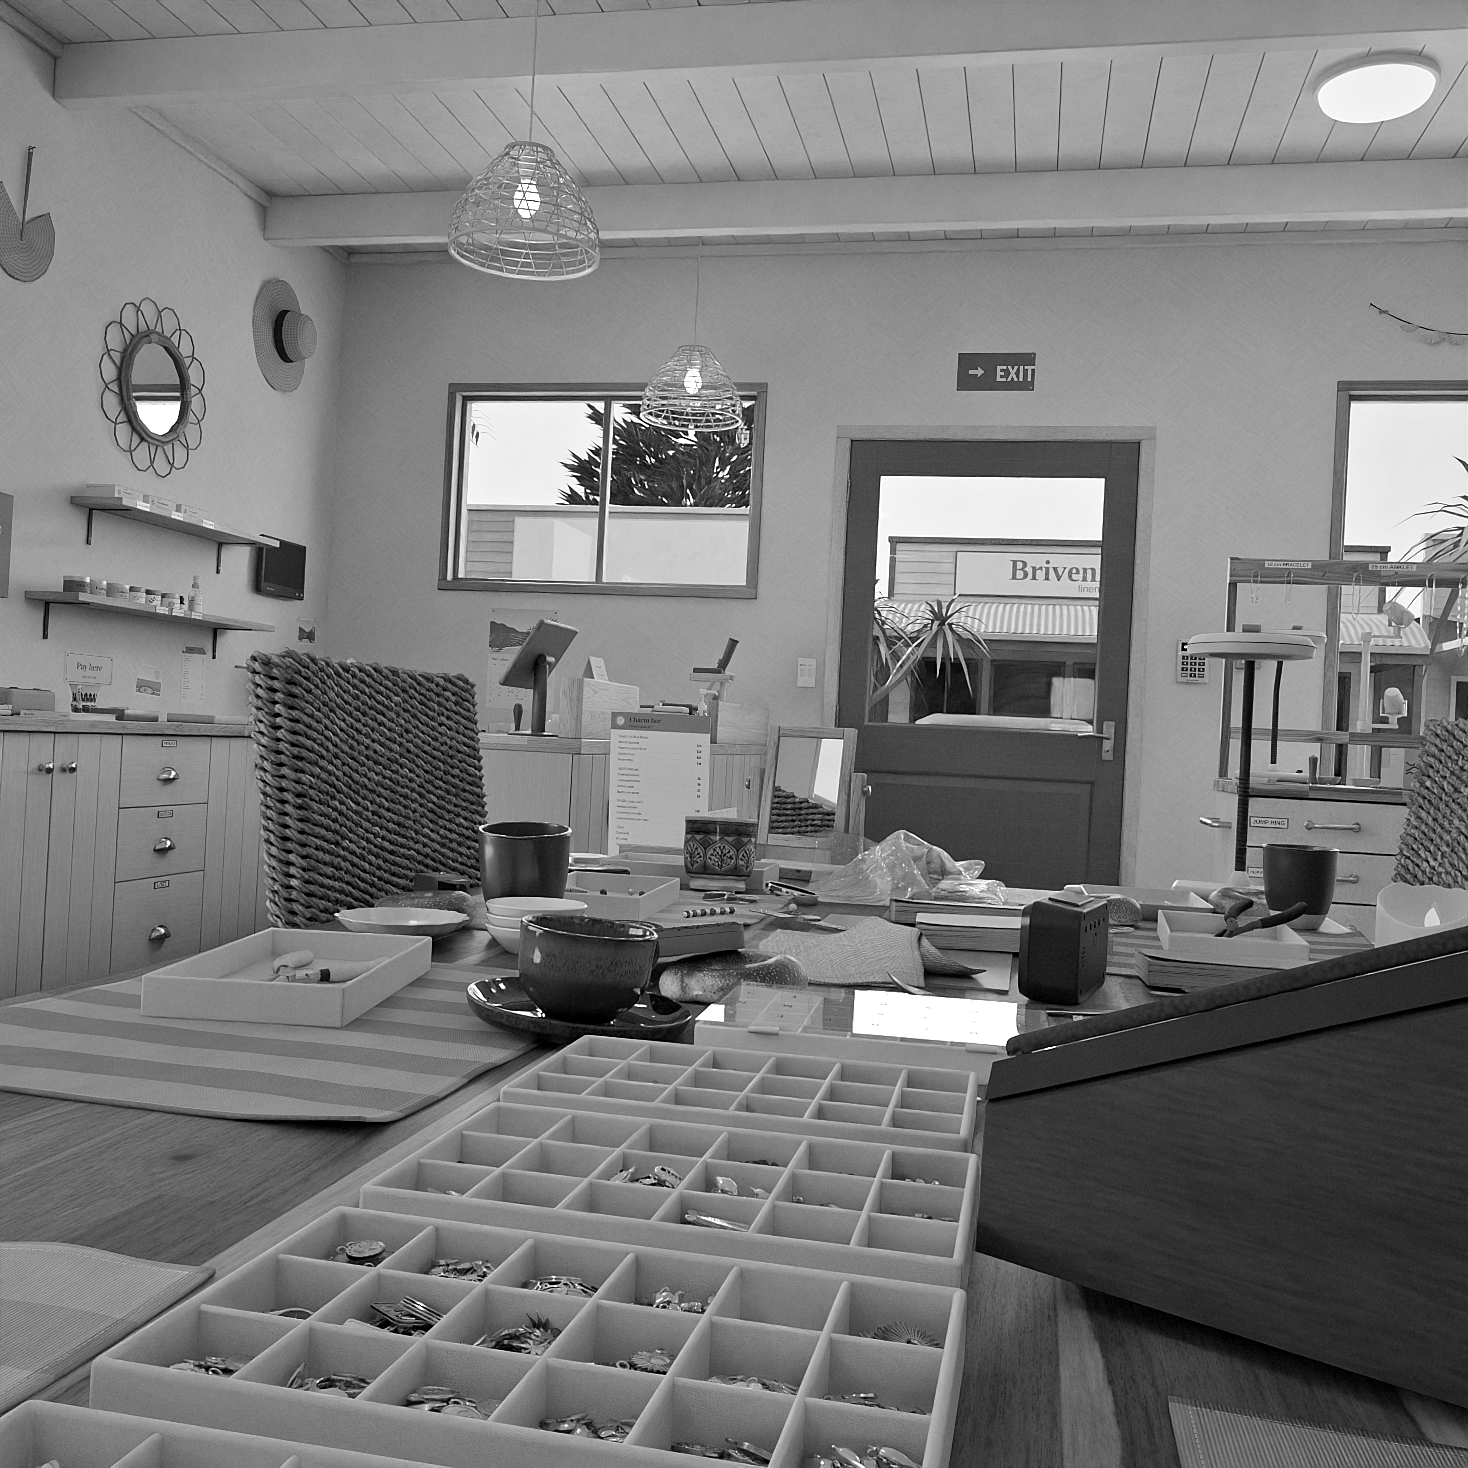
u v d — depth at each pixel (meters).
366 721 1.488
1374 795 3.023
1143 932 1.518
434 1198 0.488
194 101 4.266
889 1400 0.389
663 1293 0.433
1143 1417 0.399
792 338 5.709
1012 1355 0.436
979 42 3.725
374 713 1.510
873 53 3.783
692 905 1.546
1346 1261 0.415
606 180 5.149
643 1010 0.915
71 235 4.413
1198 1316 0.442
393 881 1.509
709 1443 0.359
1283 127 4.447
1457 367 5.195
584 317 5.892
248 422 5.437
